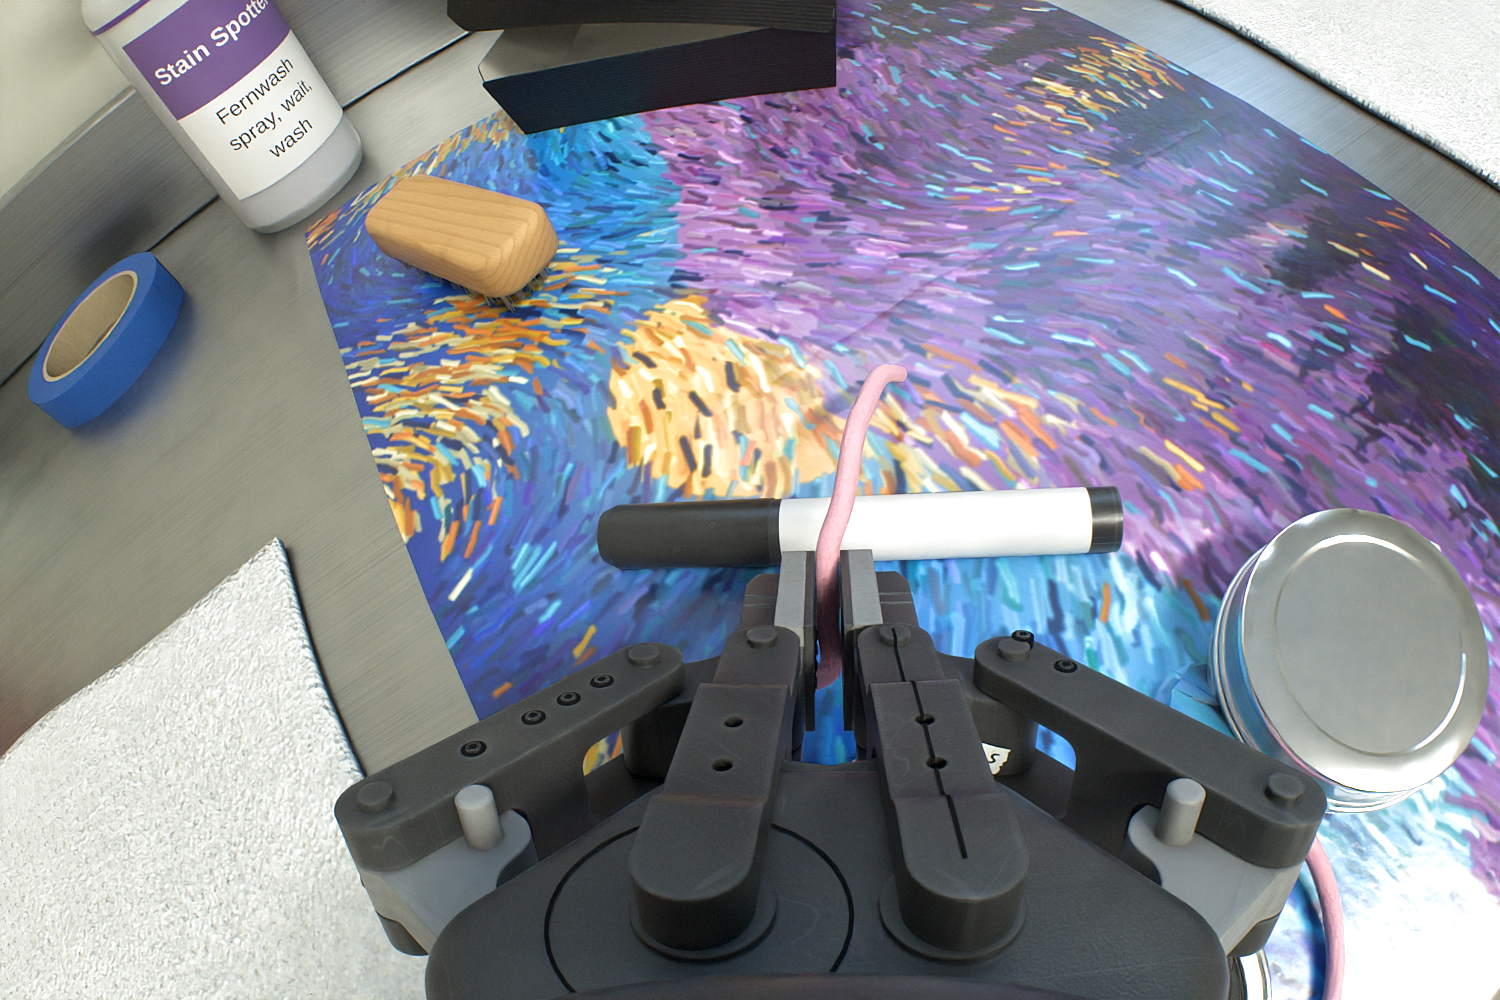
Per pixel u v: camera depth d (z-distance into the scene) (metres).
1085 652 0.183
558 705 0.114
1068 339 0.229
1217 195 0.244
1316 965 0.131
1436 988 0.117
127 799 0.224
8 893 0.216
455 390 0.280
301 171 0.363
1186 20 0.306
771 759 0.091
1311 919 0.136
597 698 0.115
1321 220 0.228
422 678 0.225
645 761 0.125
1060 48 0.307
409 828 0.090
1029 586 0.195
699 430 0.242
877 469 0.223
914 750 0.090
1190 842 0.083
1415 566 0.145
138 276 0.370
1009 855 0.069
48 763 0.240
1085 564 0.194
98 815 0.224
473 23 0.296
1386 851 0.137
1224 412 0.204
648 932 0.072
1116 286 0.234
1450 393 0.185
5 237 0.365
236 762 0.221
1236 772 0.084
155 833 0.215
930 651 0.121
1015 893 0.066
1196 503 0.192
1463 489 0.170
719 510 0.207
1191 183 0.250
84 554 0.300
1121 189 0.253
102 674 0.261
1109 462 0.204
